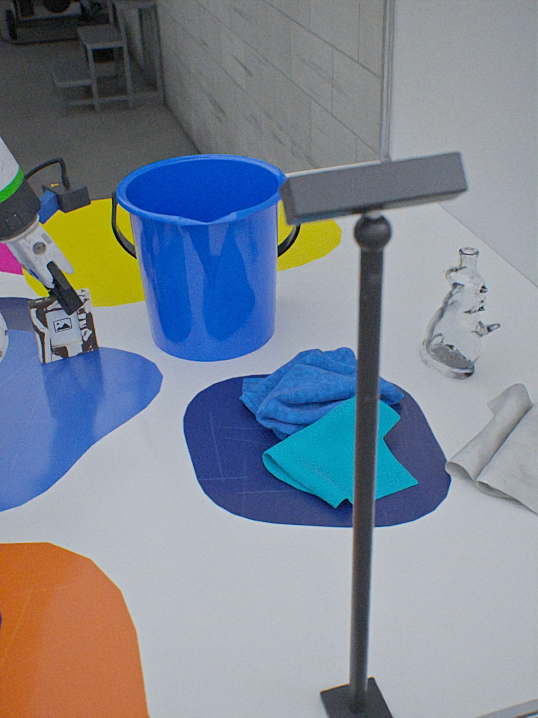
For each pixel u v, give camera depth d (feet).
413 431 4.233
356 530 2.481
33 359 4.872
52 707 3.015
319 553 3.581
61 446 4.217
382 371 4.671
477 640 3.196
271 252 4.660
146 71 19.047
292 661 3.144
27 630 3.296
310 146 9.546
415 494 3.859
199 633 3.260
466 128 5.877
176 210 5.059
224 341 4.732
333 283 5.508
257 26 10.659
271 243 4.628
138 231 4.518
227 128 13.164
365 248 1.999
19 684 3.097
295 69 9.559
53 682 3.099
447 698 2.998
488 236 5.860
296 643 3.209
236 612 3.338
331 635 3.234
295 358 4.628
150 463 4.091
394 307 5.235
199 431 4.283
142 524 3.753
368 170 1.913
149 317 4.889
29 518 3.804
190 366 4.766
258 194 4.938
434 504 3.802
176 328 4.717
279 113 10.438
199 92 14.640
